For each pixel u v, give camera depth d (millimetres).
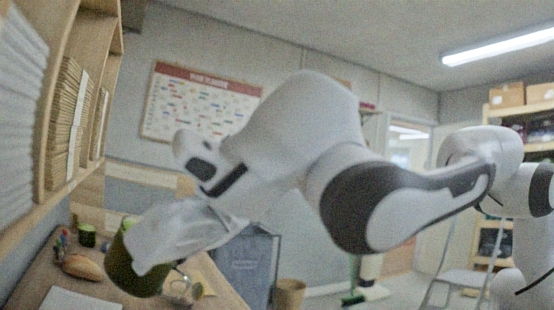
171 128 2172
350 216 240
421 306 1267
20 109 160
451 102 3763
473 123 3240
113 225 1067
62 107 301
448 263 2887
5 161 132
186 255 288
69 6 249
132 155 1971
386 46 2711
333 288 2608
